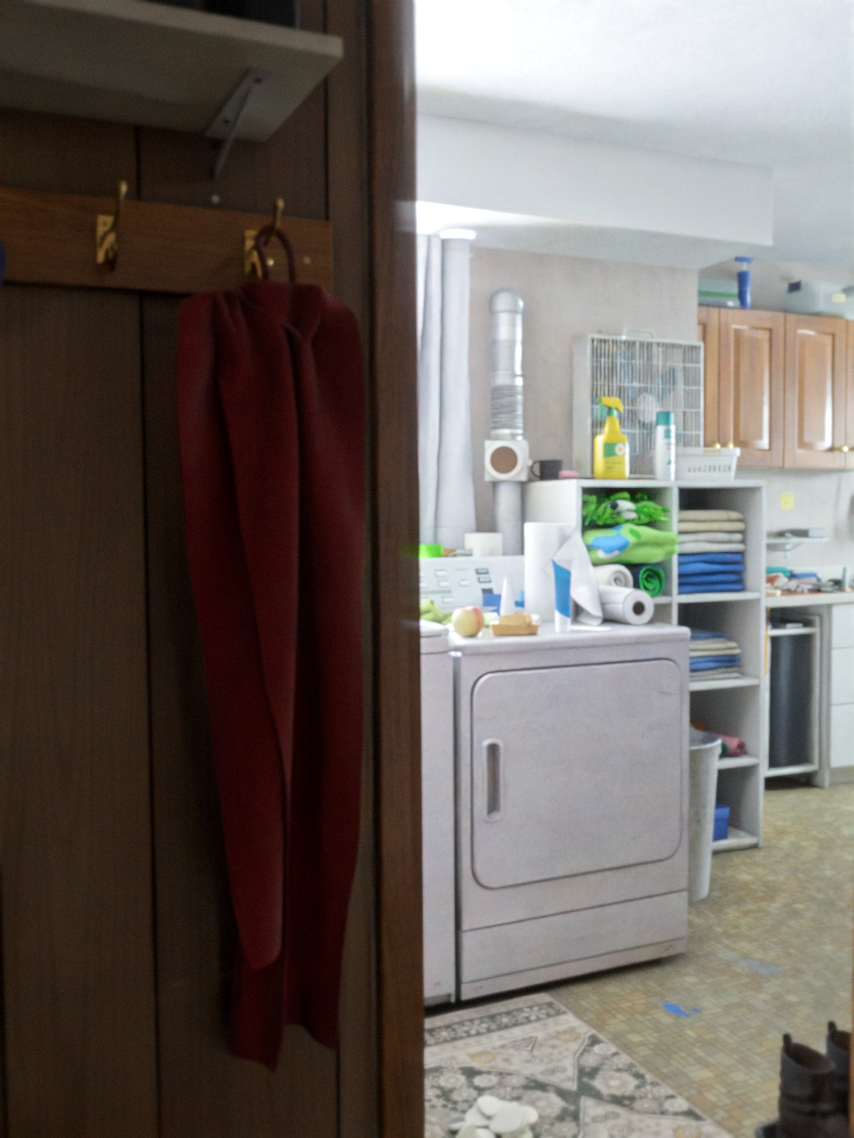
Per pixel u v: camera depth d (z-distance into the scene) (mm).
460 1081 2345
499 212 3432
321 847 1153
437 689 2616
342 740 1123
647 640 2858
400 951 1259
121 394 1111
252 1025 1144
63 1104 1120
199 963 1173
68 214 1068
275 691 1046
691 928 3203
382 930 1247
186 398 1009
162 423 1130
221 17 900
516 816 2713
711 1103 2258
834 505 5545
